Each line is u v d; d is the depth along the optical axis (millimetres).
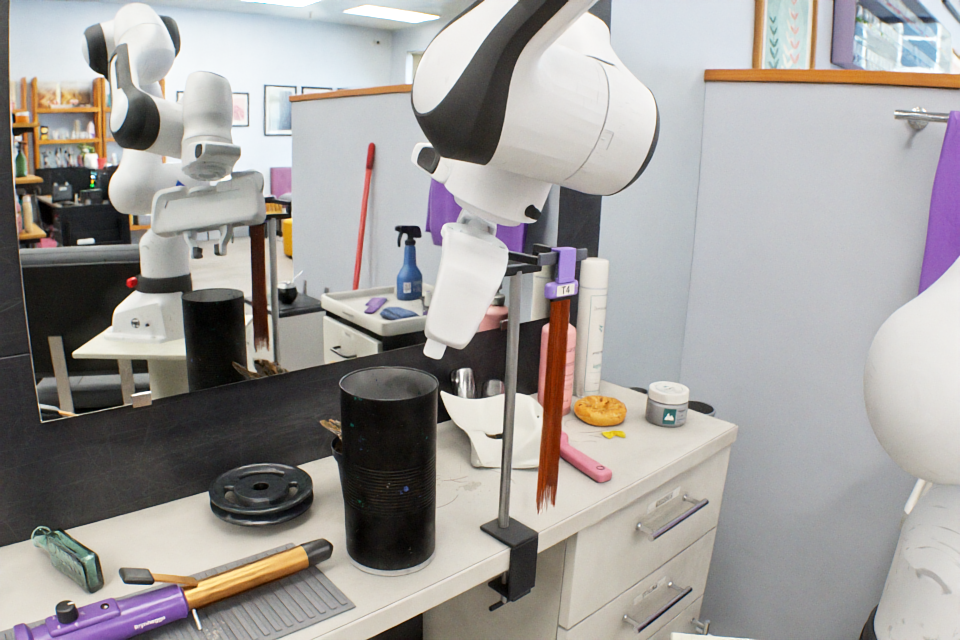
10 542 678
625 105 453
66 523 722
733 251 1512
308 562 666
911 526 386
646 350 1537
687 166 1508
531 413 1024
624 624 1013
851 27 1919
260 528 769
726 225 1516
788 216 1400
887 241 1247
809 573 1453
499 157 448
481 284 530
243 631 588
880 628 393
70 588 620
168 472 804
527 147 440
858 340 1319
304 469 922
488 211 559
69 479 718
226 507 739
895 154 1208
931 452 289
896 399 302
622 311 1440
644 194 1412
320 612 624
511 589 769
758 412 1515
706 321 1590
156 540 724
